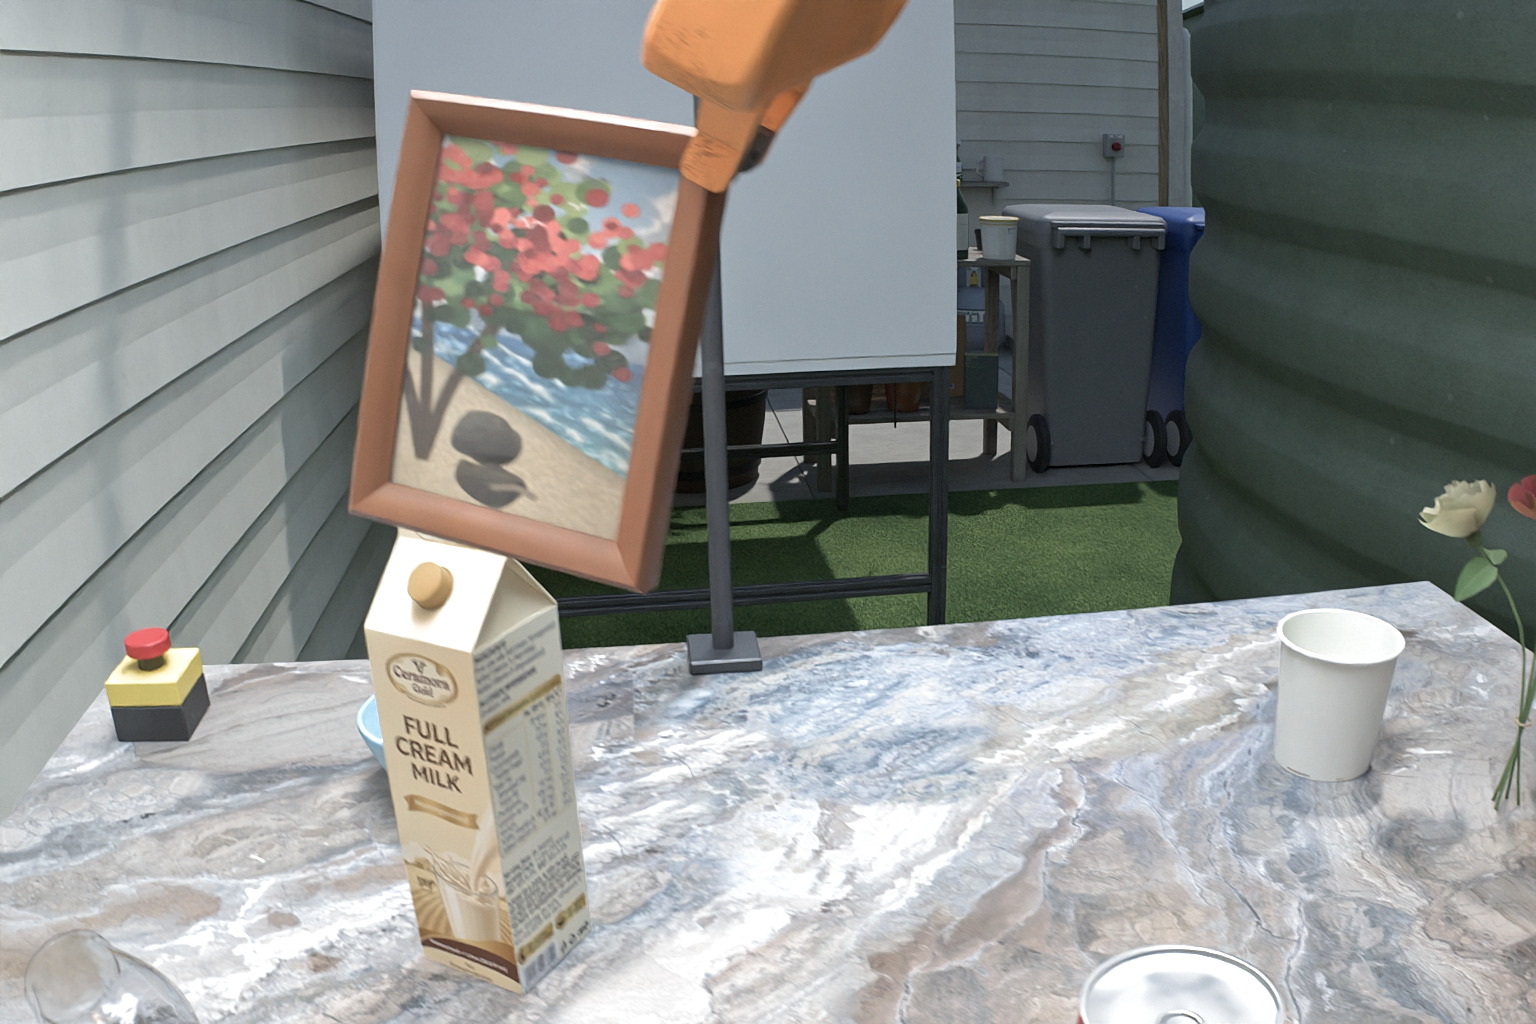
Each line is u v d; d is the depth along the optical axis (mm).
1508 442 1631
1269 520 2294
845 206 2535
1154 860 773
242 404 1957
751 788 883
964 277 6306
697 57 333
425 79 2341
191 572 1674
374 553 2971
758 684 1044
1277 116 2110
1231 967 504
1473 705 938
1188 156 6394
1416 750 878
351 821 835
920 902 745
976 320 6128
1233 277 2352
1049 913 727
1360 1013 605
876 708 997
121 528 1420
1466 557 1732
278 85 2152
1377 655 872
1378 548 1913
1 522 1102
